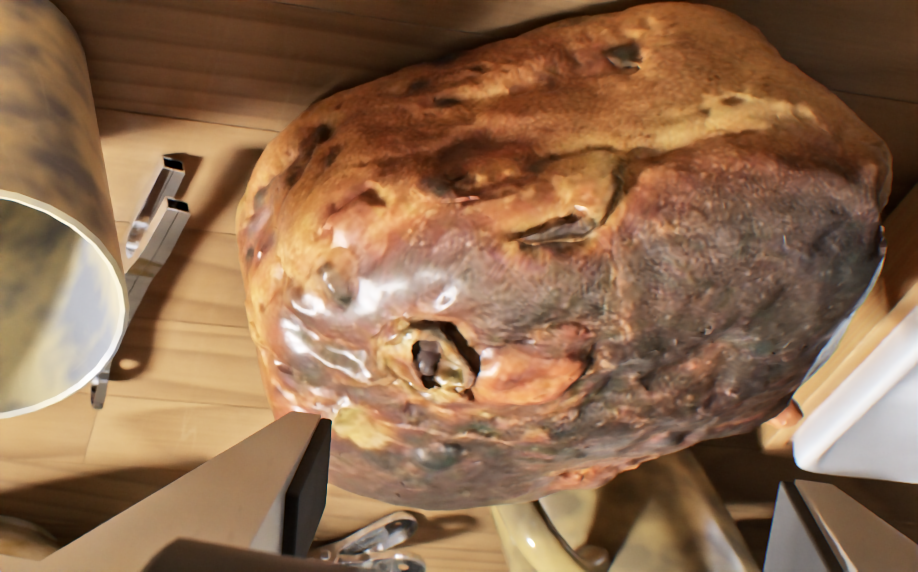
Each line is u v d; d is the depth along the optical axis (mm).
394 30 324
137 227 361
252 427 445
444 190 282
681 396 297
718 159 271
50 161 244
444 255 275
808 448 403
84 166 256
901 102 356
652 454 324
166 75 329
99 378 391
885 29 336
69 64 289
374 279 285
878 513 523
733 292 274
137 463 455
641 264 271
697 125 278
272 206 321
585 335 279
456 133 299
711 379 296
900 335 372
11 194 228
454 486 322
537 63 308
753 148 271
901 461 415
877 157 269
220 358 415
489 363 284
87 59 323
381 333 289
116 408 431
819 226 267
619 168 274
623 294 273
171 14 315
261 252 314
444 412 300
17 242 314
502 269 272
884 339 378
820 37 336
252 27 320
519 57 311
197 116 339
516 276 272
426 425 306
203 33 320
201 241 375
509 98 304
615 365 286
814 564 151
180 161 350
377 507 489
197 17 316
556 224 271
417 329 282
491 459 312
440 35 326
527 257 271
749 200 266
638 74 295
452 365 293
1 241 315
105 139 343
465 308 277
